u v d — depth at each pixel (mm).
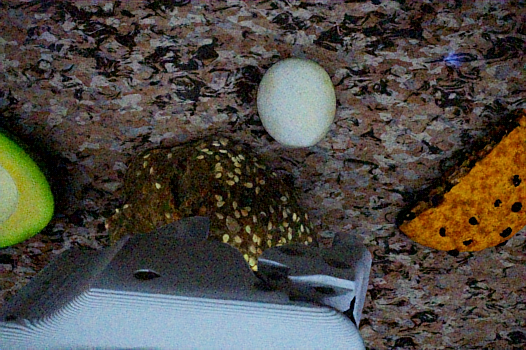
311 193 263
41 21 243
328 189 263
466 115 254
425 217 250
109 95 251
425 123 255
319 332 76
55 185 239
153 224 236
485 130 256
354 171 261
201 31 244
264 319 75
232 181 229
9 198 249
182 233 145
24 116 254
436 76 249
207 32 244
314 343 76
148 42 245
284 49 246
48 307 82
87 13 242
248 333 76
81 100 252
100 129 255
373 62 248
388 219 267
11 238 238
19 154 228
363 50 246
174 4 241
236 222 226
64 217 266
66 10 242
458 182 241
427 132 256
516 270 274
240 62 248
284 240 235
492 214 246
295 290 86
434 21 243
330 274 90
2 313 80
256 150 258
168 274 83
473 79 250
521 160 240
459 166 253
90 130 255
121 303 75
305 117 216
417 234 256
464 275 274
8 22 243
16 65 248
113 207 265
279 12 242
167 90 251
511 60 248
